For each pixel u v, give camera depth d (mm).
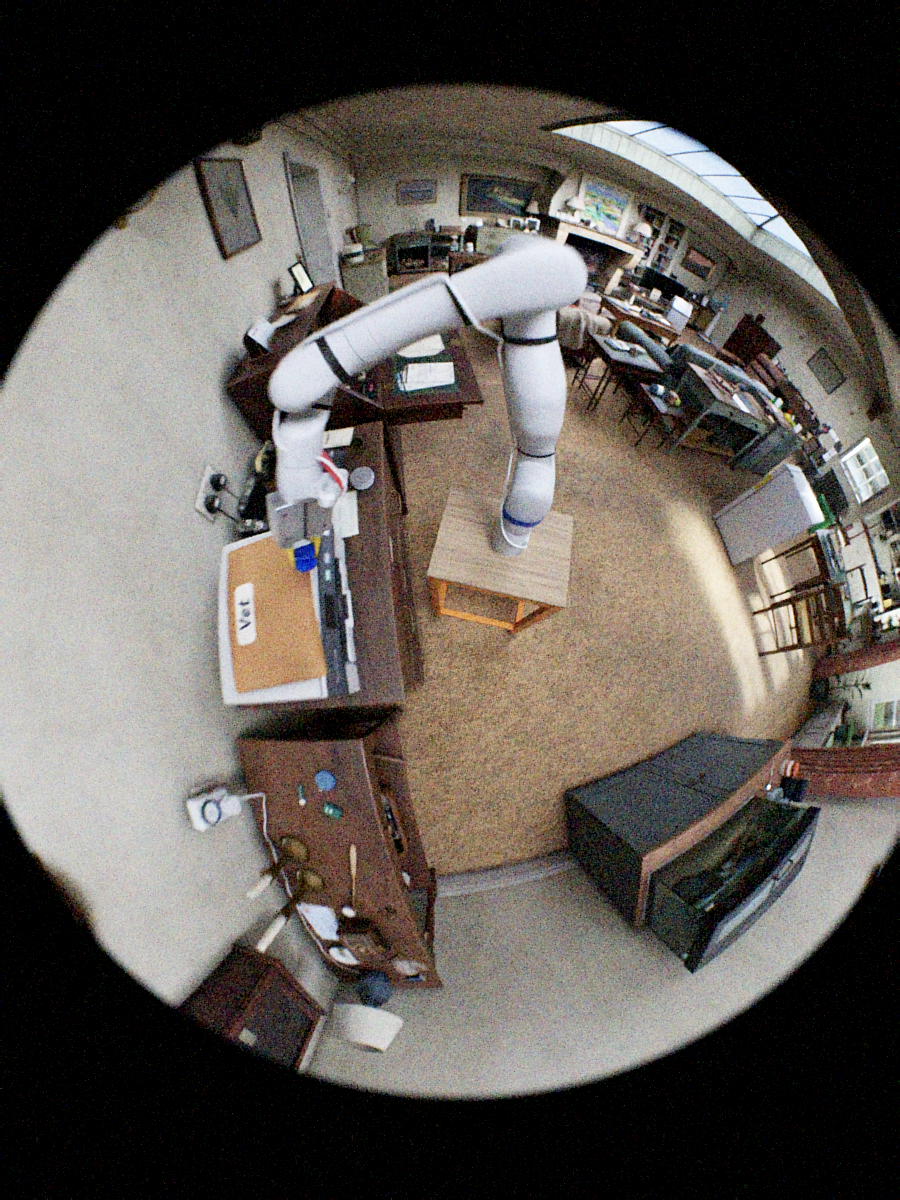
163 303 184
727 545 1681
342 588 662
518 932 613
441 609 1324
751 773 630
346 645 619
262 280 555
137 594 337
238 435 711
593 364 2205
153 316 180
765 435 1426
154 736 305
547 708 1375
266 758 547
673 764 1077
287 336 636
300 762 555
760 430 1377
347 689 545
